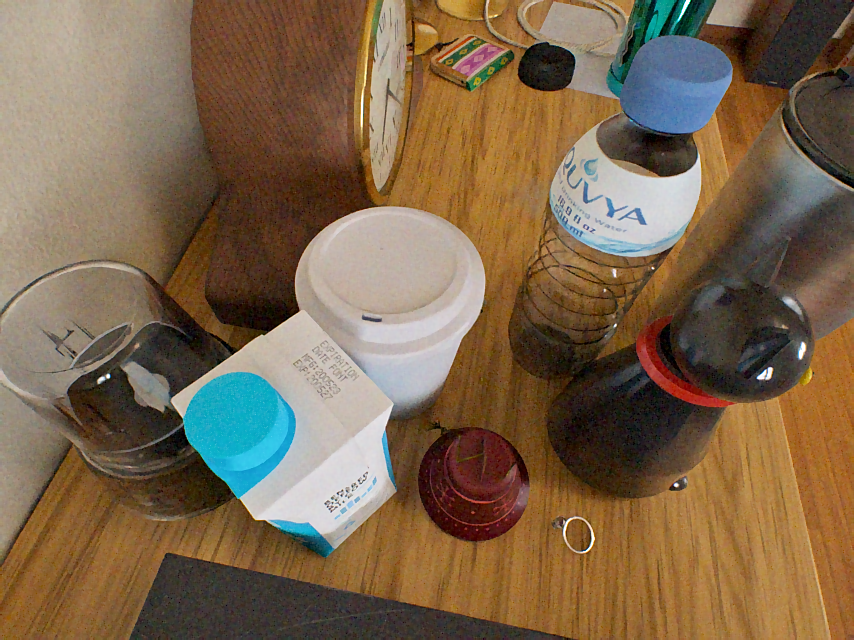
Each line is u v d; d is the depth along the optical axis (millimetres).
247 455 152
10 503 270
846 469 1115
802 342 173
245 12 250
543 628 255
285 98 260
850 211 186
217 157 292
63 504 282
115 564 266
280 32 249
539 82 505
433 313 211
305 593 197
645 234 200
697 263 261
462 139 466
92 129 283
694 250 264
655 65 165
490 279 377
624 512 287
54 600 256
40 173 255
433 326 216
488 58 519
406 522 281
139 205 332
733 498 293
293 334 191
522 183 435
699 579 269
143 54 313
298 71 254
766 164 210
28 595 257
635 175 188
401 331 209
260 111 266
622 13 595
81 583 261
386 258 232
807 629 258
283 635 189
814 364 1259
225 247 310
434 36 552
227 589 197
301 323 194
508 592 264
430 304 214
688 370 190
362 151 284
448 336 218
